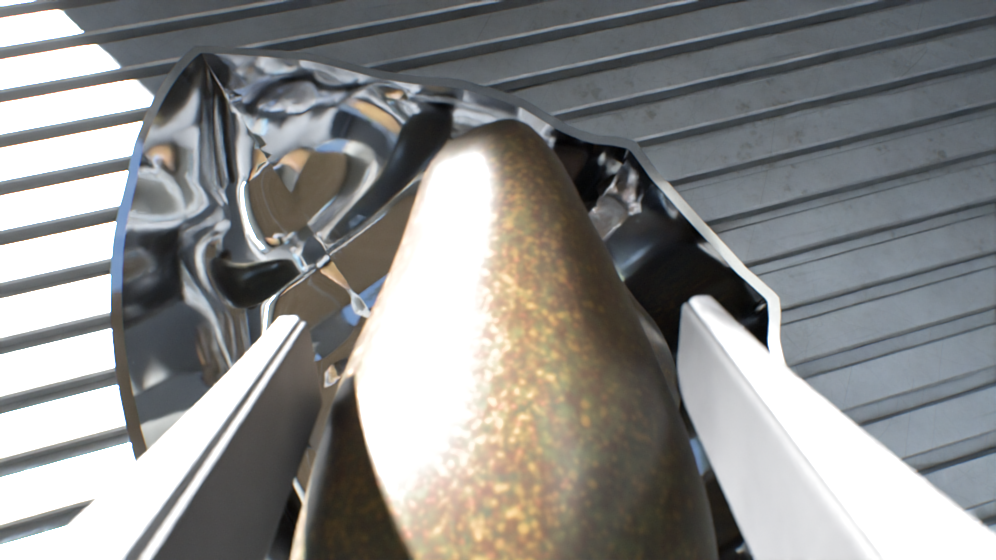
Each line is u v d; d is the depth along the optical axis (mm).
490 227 103
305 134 330
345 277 352
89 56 402
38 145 380
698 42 436
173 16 416
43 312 347
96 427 329
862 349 377
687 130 410
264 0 424
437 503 80
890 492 55
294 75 306
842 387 356
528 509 79
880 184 415
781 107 419
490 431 84
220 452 67
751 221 402
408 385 90
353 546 82
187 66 293
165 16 416
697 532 91
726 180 397
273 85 312
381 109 312
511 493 80
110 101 393
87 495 318
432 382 89
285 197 339
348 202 341
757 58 429
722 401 81
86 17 412
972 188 404
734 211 390
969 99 427
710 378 86
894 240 389
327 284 354
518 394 86
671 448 93
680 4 444
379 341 98
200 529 61
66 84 400
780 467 65
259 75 307
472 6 434
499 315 93
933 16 449
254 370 81
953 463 346
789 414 67
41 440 325
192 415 72
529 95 410
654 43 429
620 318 102
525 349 90
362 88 304
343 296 353
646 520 85
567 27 432
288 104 320
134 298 265
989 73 435
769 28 445
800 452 62
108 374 342
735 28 437
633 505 84
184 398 283
